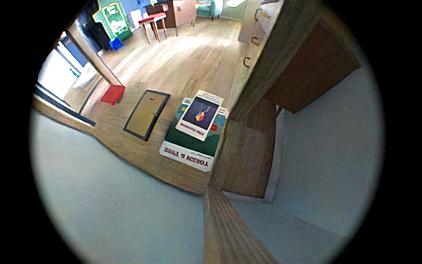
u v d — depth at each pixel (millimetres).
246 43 1125
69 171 75
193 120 400
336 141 189
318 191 207
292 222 201
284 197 379
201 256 79
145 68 836
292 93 384
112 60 961
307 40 139
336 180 147
